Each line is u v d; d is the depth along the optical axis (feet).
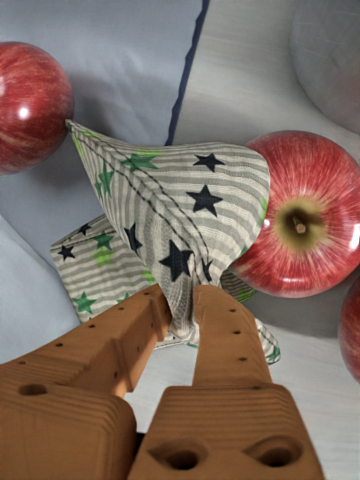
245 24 0.651
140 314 0.310
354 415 0.761
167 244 0.357
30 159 0.613
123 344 0.277
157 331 0.343
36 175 0.788
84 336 0.277
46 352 0.256
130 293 0.765
